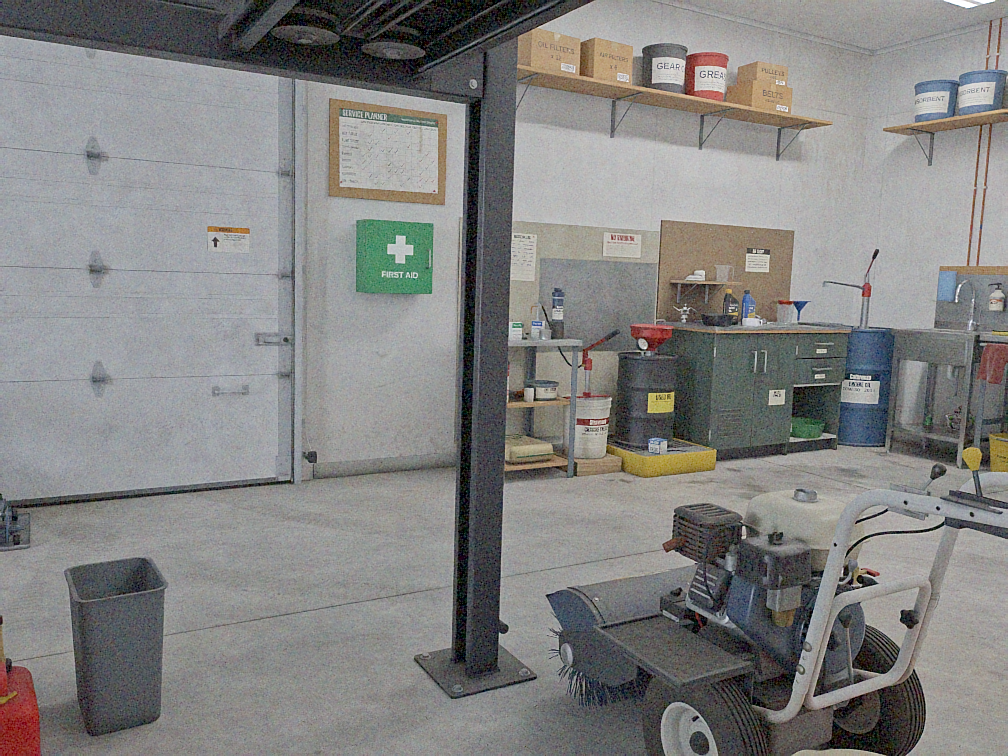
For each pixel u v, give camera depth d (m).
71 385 3.975
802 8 5.616
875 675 1.919
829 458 5.724
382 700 2.276
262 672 2.412
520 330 4.647
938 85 5.782
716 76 5.386
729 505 4.414
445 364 5.010
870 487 4.921
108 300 4.009
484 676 2.411
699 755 1.821
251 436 4.429
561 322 4.860
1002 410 5.672
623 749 2.076
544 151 5.178
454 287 4.979
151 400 4.160
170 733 2.080
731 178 5.972
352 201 4.607
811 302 6.539
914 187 6.276
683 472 5.106
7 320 3.812
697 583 1.840
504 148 2.255
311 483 4.583
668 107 5.547
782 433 5.701
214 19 1.875
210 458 4.336
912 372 6.335
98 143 3.910
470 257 2.381
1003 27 5.670
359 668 2.456
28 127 3.764
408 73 2.116
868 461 5.667
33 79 3.752
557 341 4.724
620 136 5.449
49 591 2.954
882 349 6.101
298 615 2.819
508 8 1.745
